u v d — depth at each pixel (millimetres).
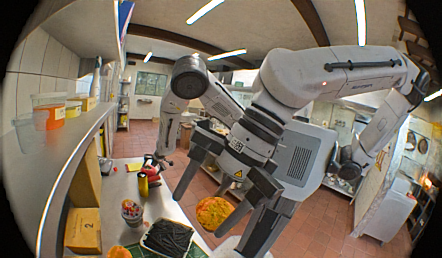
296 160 438
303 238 1213
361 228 925
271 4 1292
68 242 129
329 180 2472
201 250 377
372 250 552
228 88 2274
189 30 2541
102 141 2076
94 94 499
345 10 741
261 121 159
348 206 1729
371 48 95
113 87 2185
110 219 371
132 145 3142
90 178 362
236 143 169
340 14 866
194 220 1448
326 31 1395
